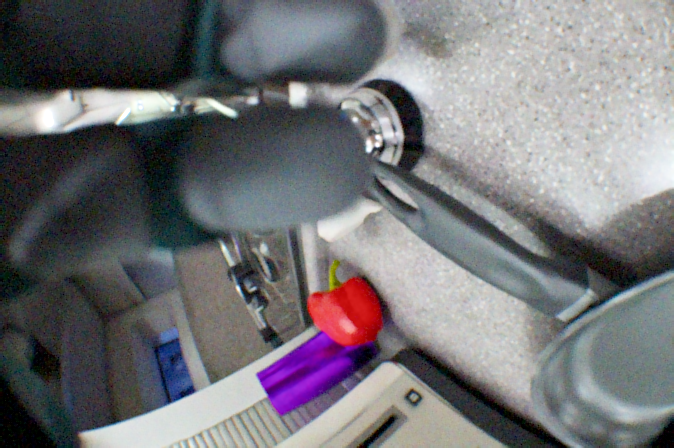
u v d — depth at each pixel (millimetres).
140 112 2175
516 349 141
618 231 82
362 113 154
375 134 153
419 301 216
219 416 245
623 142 75
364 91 167
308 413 280
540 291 87
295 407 224
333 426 148
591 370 89
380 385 186
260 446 219
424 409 159
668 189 59
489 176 137
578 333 92
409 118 162
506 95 117
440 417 150
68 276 580
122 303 779
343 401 177
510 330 143
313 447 128
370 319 238
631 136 72
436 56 142
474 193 148
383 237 232
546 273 85
